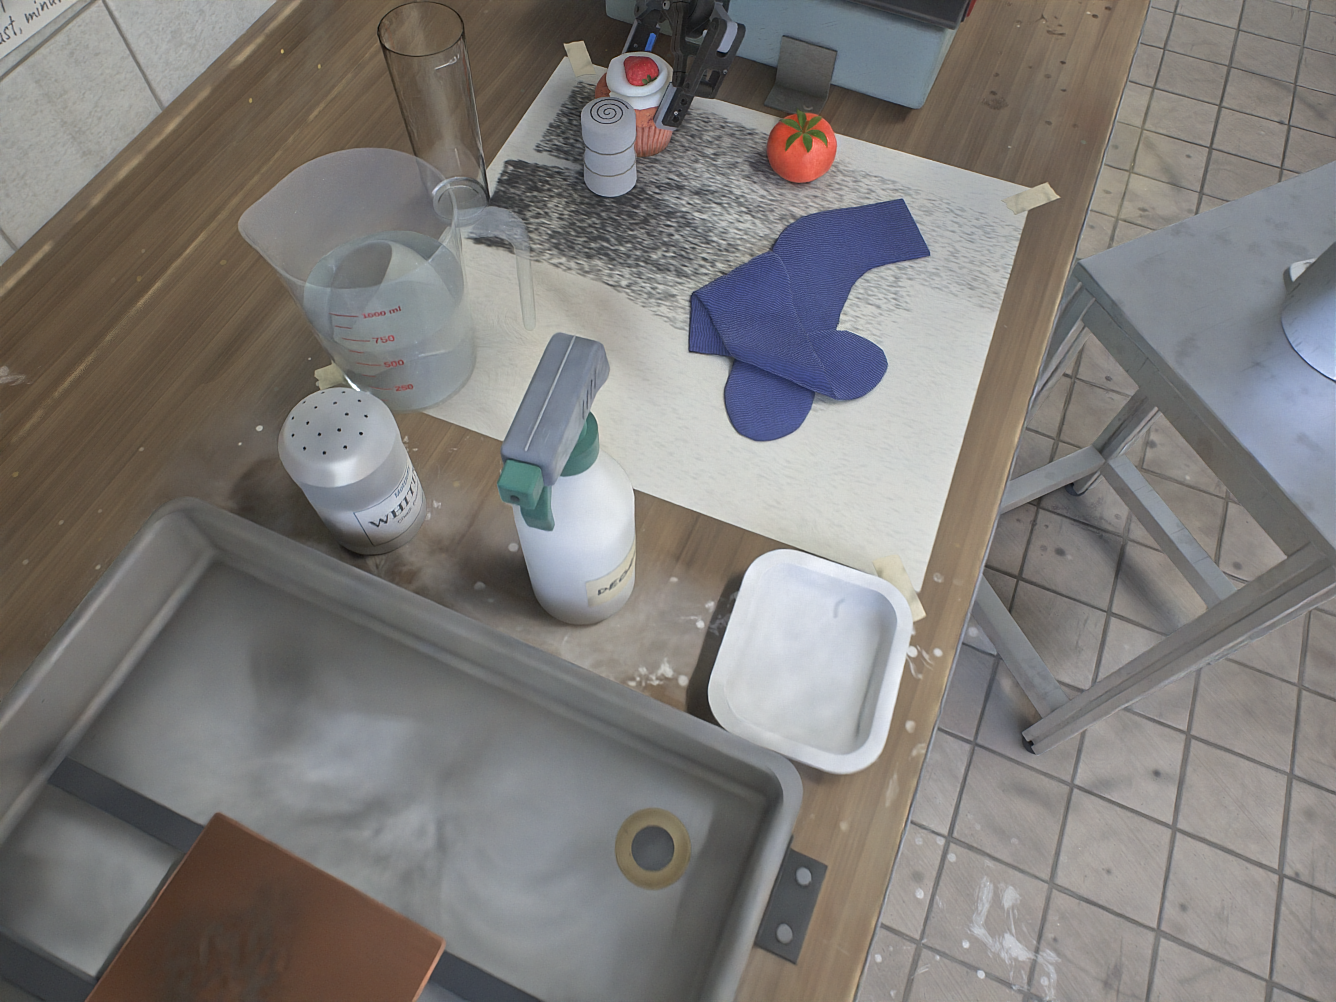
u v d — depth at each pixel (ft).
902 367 2.273
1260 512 2.848
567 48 2.822
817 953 1.655
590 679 1.679
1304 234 3.225
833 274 2.398
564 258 2.421
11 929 1.639
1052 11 2.959
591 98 2.719
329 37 2.607
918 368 2.273
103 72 2.069
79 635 1.717
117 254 2.204
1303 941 4.375
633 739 1.811
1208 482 5.561
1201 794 4.691
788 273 2.394
